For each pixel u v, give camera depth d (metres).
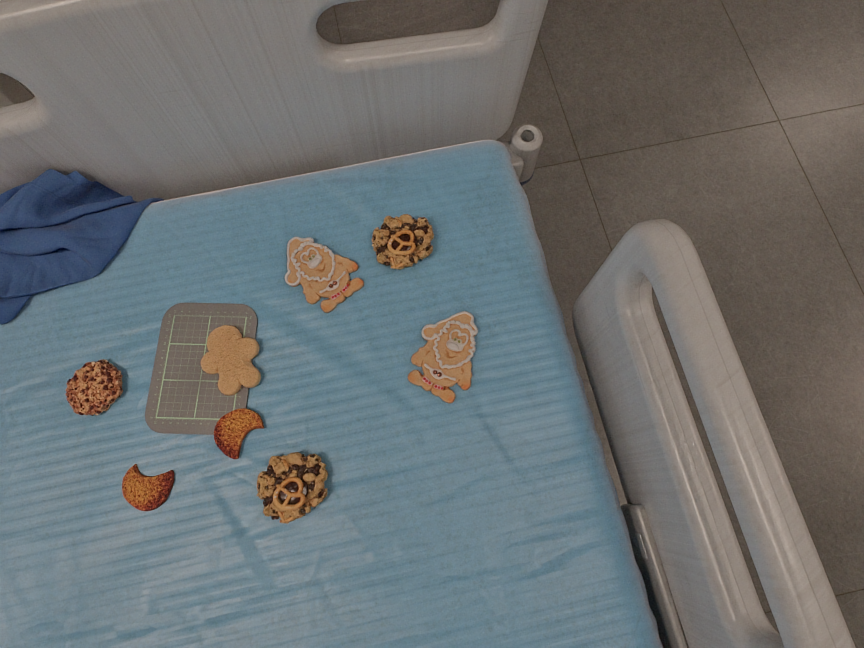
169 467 0.689
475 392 0.714
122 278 0.767
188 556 0.657
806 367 1.354
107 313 0.752
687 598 0.624
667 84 1.614
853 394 1.332
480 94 0.805
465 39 0.720
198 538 0.663
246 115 0.745
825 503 1.258
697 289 0.514
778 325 1.387
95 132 0.716
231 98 0.710
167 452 0.695
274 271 0.768
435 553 0.658
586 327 0.772
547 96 1.607
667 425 0.602
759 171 1.522
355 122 0.805
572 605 0.637
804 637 0.431
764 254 1.447
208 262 0.774
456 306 0.749
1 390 0.723
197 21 0.596
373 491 0.678
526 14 0.683
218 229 0.789
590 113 1.587
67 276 0.763
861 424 1.311
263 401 0.713
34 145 0.715
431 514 0.668
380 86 0.746
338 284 0.751
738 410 0.480
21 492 0.683
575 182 1.519
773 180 1.513
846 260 1.439
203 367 0.713
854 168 1.521
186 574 0.651
